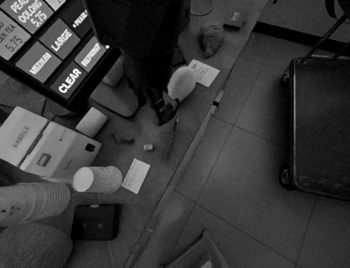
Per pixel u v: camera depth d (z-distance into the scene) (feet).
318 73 3.578
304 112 3.338
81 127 1.328
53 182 1.314
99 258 1.167
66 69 0.842
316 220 3.504
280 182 3.731
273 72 4.792
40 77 0.770
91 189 1.013
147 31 0.465
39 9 0.697
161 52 0.548
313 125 3.231
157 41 0.503
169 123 1.439
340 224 3.428
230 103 4.649
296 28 4.716
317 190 2.861
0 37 0.637
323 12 4.113
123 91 1.529
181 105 1.482
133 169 1.344
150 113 1.497
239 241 3.561
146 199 1.256
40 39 0.729
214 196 3.917
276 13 4.642
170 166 1.315
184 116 1.442
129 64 0.621
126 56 0.596
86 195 1.327
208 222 3.756
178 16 0.478
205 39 1.554
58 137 1.044
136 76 0.657
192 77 1.298
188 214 3.864
